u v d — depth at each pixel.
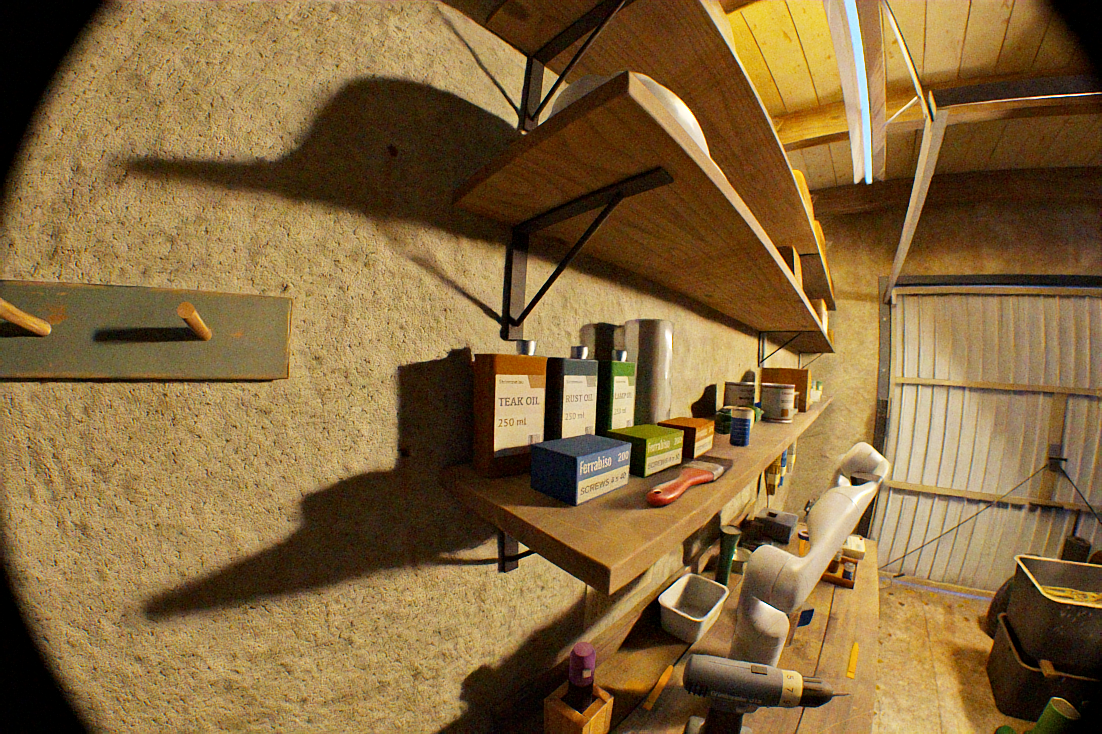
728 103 0.468
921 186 0.606
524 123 0.404
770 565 0.451
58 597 0.085
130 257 0.141
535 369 0.363
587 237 0.334
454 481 0.328
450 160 0.342
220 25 0.142
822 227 2.080
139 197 0.138
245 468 0.220
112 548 0.128
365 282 0.293
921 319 1.671
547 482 0.298
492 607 0.417
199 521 0.187
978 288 1.371
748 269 0.520
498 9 0.314
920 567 1.582
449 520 0.371
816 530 0.501
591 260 0.525
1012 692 0.529
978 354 1.418
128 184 0.129
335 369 0.279
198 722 0.145
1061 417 0.998
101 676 0.093
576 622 0.550
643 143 0.231
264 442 0.233
